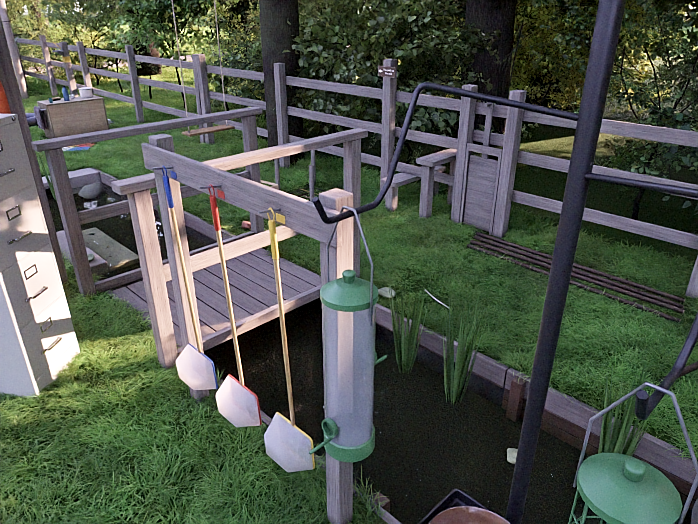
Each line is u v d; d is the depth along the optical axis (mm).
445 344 3170
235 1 8712
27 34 14335
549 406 2775
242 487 2196
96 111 7986
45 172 5742
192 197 5368
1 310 2490
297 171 6202
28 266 2590
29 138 3350
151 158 2129
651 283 3700
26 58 11879
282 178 5919
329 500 2007
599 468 476
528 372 2837
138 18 8742
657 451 2429
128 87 11919
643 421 2373
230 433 2441
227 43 7967
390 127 4996
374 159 5360
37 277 2656
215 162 2737
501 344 3050
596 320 3295
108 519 2033
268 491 2181
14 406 2652
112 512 2102
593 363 2903
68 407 2631
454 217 4765
